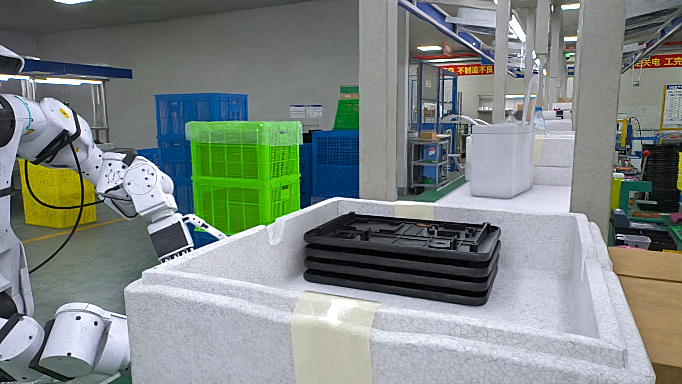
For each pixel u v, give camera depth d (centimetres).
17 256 110.3
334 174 571.5
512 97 1387.5
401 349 24.8
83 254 454.6
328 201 59.2
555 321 40.4
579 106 52.1
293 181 368.1
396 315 26.0
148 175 104.5
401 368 25.0
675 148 279.6
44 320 308.0
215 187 388.1
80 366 76.0
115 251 463.9
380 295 46.4
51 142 117.7
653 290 81.7
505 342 23.7
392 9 61.1
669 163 281.8
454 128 1068.7
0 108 99.1
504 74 167.0
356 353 25.9
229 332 29.3
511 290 47.5
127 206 121.2
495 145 110.0
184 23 906.3
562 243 51.5
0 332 75.9
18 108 106.1
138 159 107.6
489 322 24.5
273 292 29.2
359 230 53.3
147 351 32.5
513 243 53.5
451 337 24.6
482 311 42.5
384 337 25.4
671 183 287.6
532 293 46.7
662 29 430.7
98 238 513.7
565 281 49.9
